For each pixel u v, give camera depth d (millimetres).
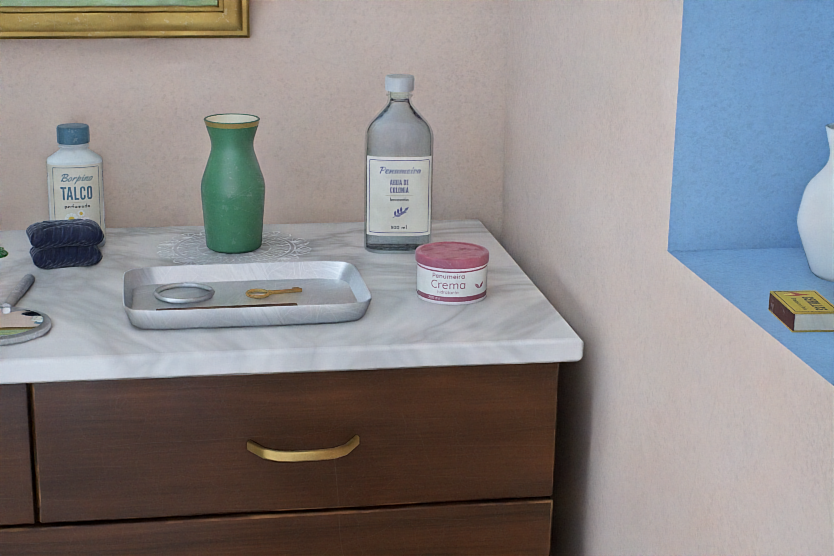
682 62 1341
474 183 2045
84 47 1908
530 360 1550
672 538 1399
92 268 1773
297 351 1508
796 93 1367
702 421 1311
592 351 1645
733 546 1246
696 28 1334
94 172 1831
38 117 1923
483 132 2027
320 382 1538
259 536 1574
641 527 1491
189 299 1631
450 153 2027
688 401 1345
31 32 1870
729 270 1330
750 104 1363
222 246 1834
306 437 1552
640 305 1473
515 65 1960
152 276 1701
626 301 1517
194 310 1550
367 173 1832
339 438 1558
